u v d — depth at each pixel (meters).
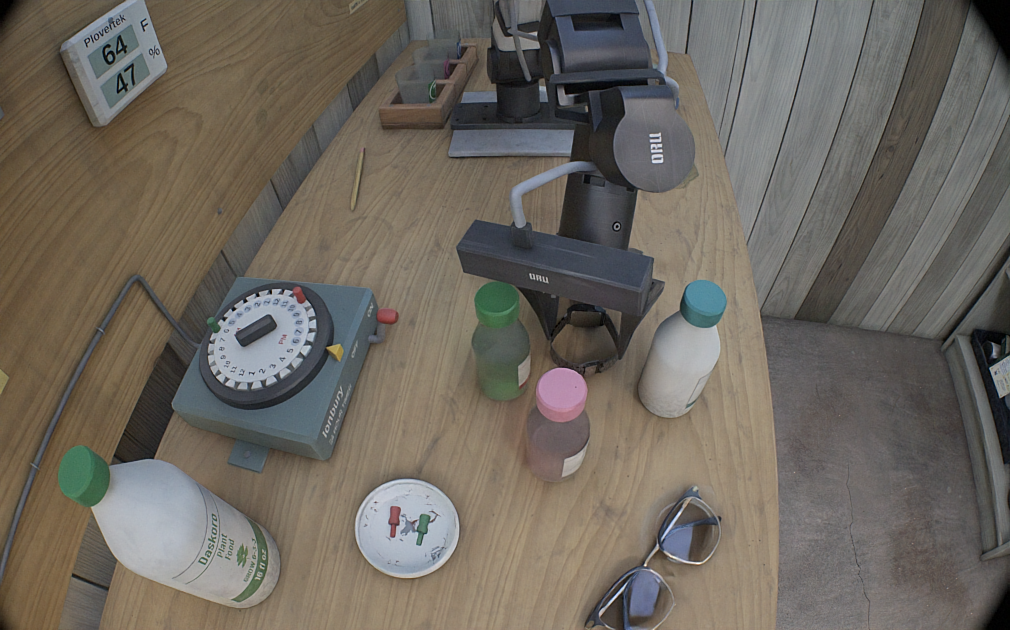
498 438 0.441
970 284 1.194
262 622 0.342
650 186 0.306
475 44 0.864
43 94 0.249
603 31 0.331
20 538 0.252
